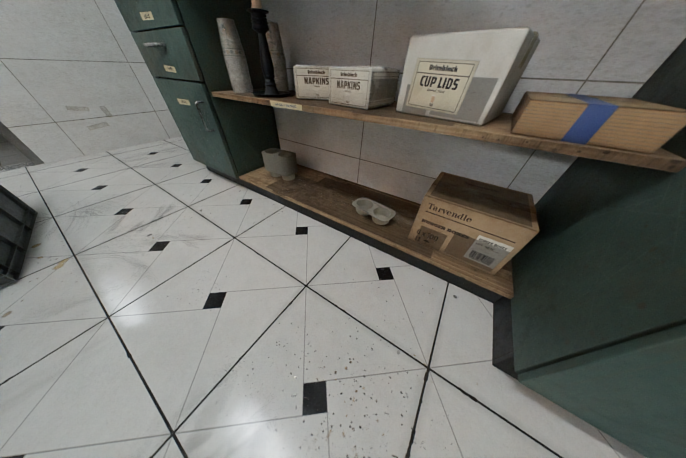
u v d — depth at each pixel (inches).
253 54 36.23
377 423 16.67
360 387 18.52
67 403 17.13
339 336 21.99
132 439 15.60
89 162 57.39
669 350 9.12
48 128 54.30
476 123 17.12
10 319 22.49
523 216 20.64
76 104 56.54
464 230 23.06
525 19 19.16
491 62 14.79
